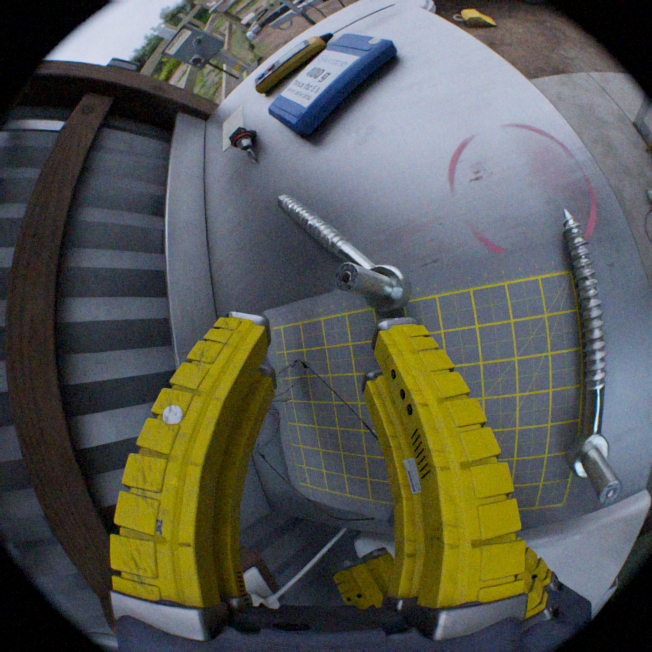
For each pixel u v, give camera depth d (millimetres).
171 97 295
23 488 86
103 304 253
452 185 160
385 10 149
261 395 107
